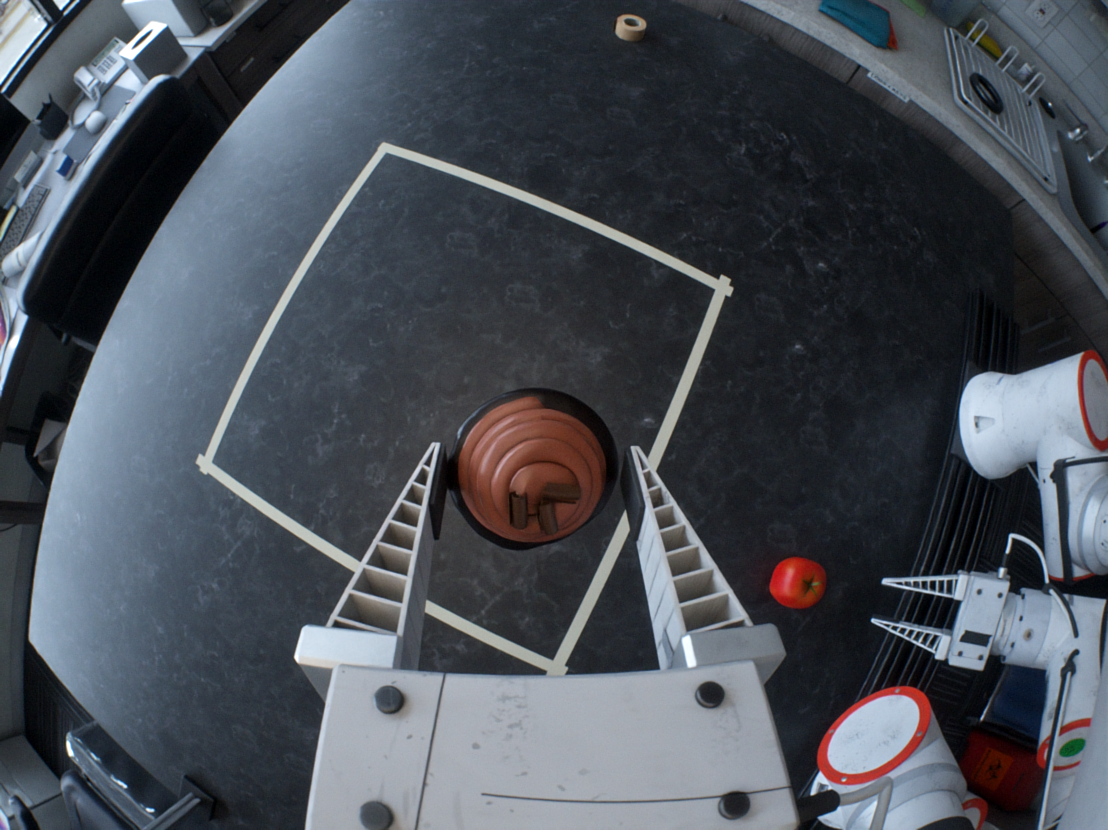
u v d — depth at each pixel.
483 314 0.572
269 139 0.608
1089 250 0.603
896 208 0.625
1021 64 0.675
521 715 0.088
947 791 0.227
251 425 0.543
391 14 0.656
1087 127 0.595
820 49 0.704
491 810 0.070
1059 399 0.363
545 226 0.592
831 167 0.629
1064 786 0.168
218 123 1.262
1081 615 0.256
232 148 0.605
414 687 0.091
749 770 0.077
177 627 0.497
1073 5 0.355
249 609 0.508
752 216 0.607
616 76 0.638
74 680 0.462
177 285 0.568
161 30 0.668
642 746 0.083
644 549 0.167
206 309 0.564
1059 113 0.692
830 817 0.412
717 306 0.584
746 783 0.074
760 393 0.569
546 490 0.174
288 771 0.474
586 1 0.670
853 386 0.575
